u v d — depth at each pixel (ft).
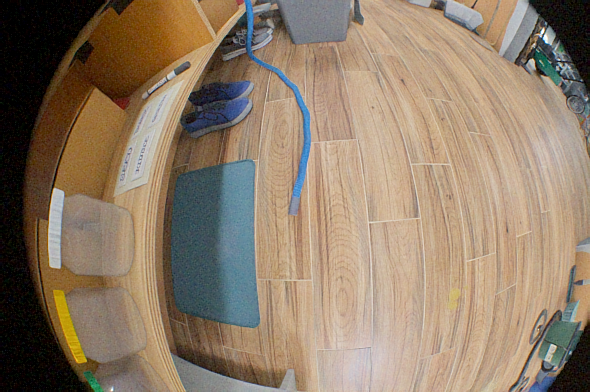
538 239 1.154
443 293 1.284
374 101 1.781
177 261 1.591
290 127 1.795
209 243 1.596
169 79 0.667
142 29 0.341
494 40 1.892
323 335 1.326
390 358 1.198
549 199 1.205
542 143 1.400
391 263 1.412
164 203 1.769
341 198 1.577
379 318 1.314
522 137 1.488
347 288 1.405
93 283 0.358
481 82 1.777
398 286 1.360
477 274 1.264
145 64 0.649
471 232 1.368
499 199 1.384
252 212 1.599
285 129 1.796
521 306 1.011
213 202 1.686
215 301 1.461
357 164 1.631
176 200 1.756
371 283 1.396
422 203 1.491
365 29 2.236
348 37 2.173
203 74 2.260
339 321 1.345
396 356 1.195
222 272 1.520
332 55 2.052
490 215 1.368
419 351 1.173
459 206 1.439
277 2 1.343
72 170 0.292
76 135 0.271
